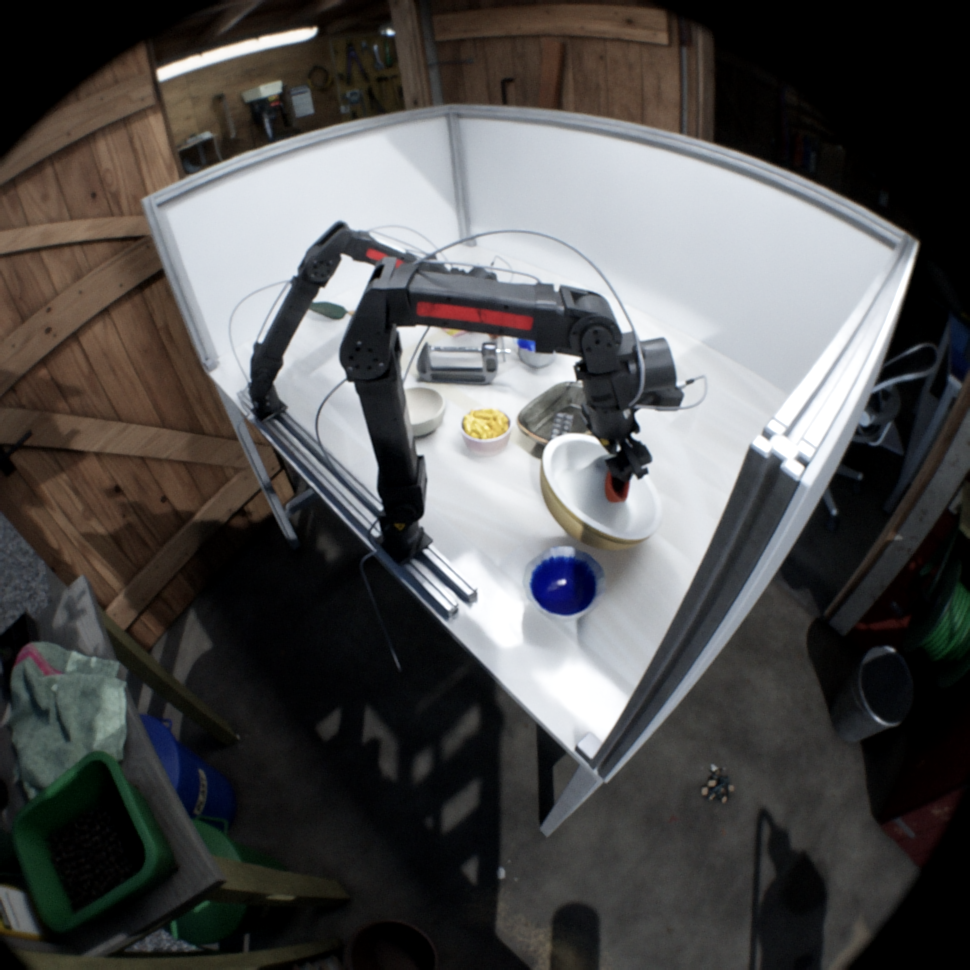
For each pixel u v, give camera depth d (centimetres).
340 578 193.7
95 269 103.6
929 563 104.0
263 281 131.7
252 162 102.3
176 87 223.2
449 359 120.9
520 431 103.3
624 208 110.4
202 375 154.8
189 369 149.4
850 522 181.3
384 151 125.1
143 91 79.4
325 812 143.4
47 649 83.5
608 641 75.1
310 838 138.6
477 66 119.9
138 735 73.9
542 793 141.0
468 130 128.2
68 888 53.4
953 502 88.3
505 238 152.1
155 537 165.9
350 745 156.0
